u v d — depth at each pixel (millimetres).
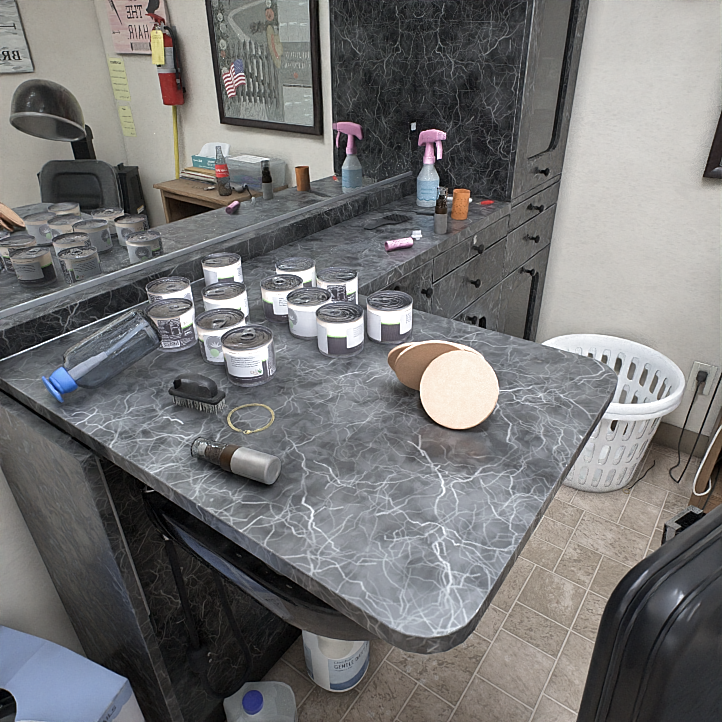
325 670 1312
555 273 2094
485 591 501
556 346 2024
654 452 2092
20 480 944
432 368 721
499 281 1750
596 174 1865
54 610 1176
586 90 1778
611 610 631
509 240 1704
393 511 587
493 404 687
